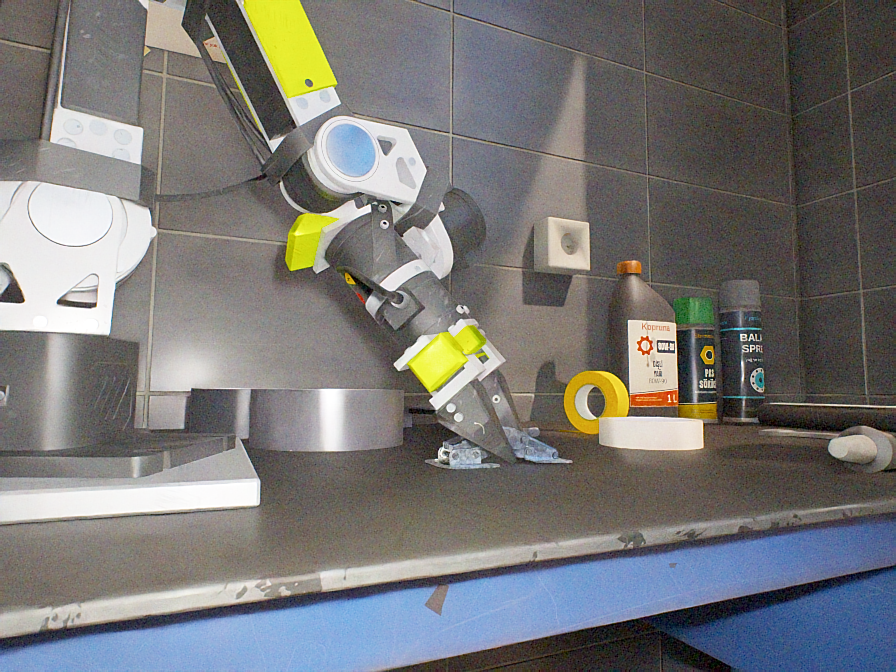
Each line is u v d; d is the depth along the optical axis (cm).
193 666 17.7
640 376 84.6
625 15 111.3
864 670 38.9
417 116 90.7
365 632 20.0
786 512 25.2
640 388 84.5
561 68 103.6
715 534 23.2
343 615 19.7
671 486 31.7
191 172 76.1
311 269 81.7
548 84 102.1
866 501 27.9
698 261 114.0
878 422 69.7
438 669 84.6
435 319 40.6
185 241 75.1
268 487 30.5
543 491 29.9
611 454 46.8
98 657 16.7
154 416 71.9
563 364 98.4
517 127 98.5
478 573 22.0
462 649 21.4
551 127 101.6
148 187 32.7
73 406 28.8
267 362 78.1
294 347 79.8
